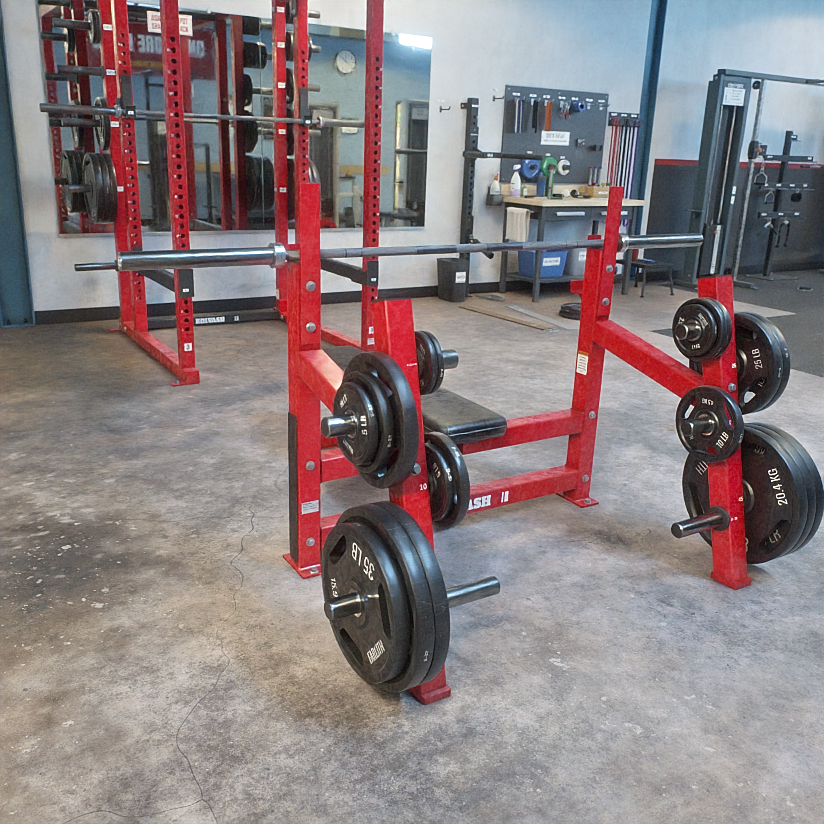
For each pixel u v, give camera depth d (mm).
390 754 1860
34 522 2902
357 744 1888
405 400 1837
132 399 4298
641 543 2917
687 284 8675
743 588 2637
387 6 6584
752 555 2663
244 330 5952
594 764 1853
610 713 2024
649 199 8683
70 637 2248
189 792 1731
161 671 2119
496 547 2847
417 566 1827
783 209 9887
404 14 6678
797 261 10314
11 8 5273
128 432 3818
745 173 9355
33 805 1682
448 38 6943
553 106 7684
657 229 8868
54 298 5890
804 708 2070
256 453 3620
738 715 2035
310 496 2574
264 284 6694
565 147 7891
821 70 9546
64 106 4777
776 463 2544
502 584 2606
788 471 2506
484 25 7087
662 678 2168
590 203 7431
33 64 5422
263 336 5791
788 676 2196
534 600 2521
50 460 3457
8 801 1690
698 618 2456
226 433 3853
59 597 2439
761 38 8888
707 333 2495
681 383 2700
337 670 2150
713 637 2362
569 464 3226
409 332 1972
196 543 2796
